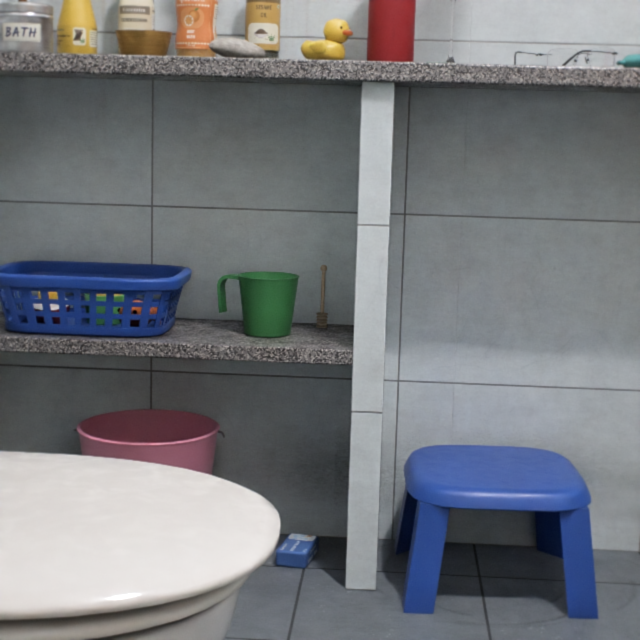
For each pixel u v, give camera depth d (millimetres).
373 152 1881
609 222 2123
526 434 2193
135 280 1950
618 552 2210
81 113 2150
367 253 1907
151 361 2215
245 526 950
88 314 1976
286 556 2085
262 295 2003
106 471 1076
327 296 2175
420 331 2175
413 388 2193
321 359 1939
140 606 825
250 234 2166
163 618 847
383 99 1868
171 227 2173
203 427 2165
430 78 1838
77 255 2192
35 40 1907
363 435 1955
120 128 2150
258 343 1970
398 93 2110
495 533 2227
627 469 2192
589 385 2172
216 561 877
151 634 858
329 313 2180
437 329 2173
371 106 1870
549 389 2177
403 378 2191
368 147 1881
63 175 2170
